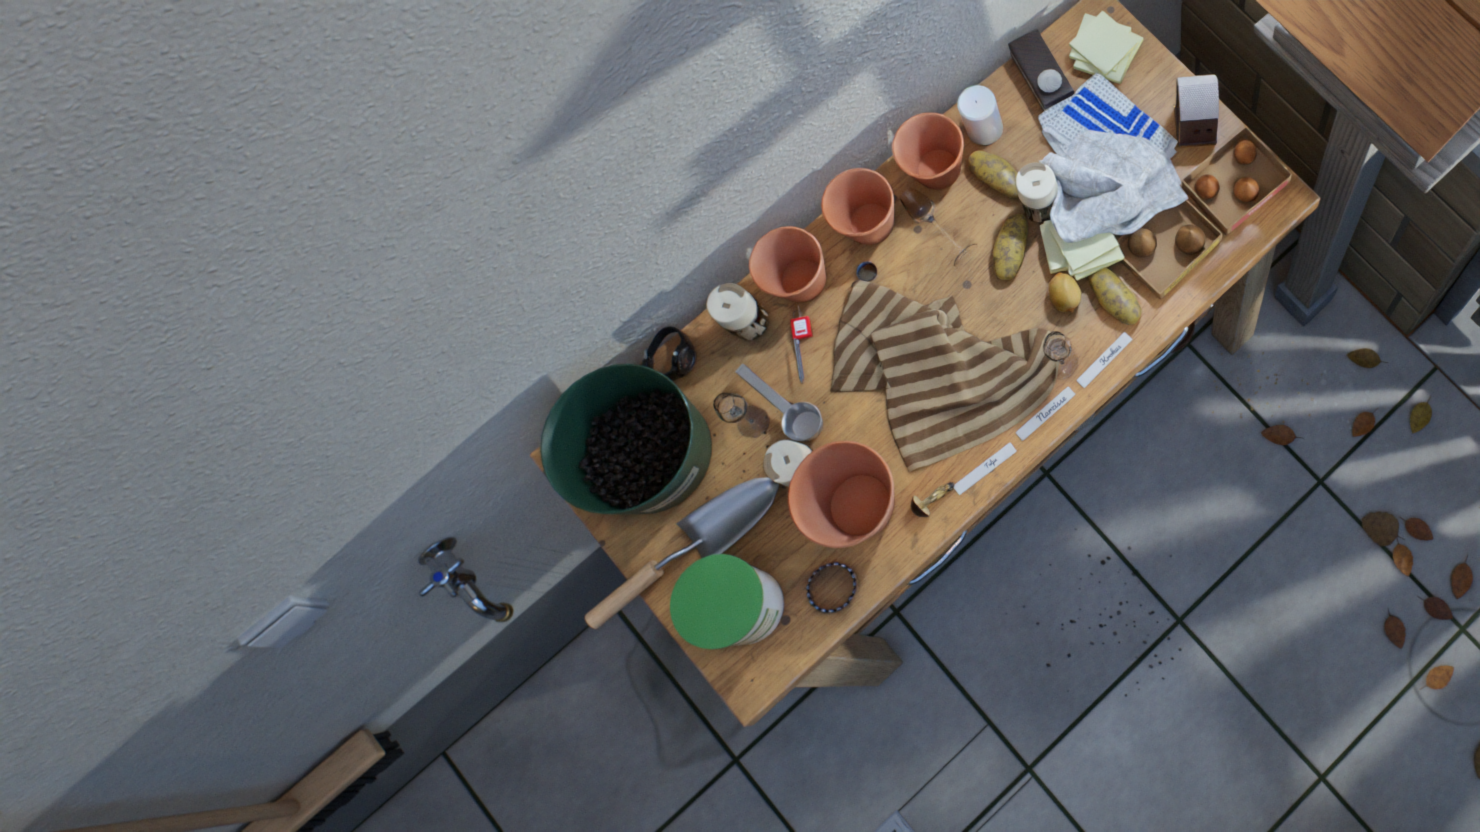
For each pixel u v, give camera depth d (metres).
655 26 1.430
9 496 1.245
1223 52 2.512
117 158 1.062
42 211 1.047
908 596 2.655
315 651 1.897
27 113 0.978
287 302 1.327
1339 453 2.752
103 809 1.789
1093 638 2.633
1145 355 1.940
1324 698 2.602
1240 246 1.994
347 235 1.319
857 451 1.790
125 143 1.057
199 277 1.218
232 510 1.512
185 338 1.261
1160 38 2.564
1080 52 2.048
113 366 1.221
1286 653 2.628
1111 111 2.039
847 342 1.929
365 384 1.521
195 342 1.275
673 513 1.863
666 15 1.430
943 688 2.602
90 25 0.963
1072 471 2.734
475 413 1.741
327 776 2.156
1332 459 2.748
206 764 1.907
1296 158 2.600
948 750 2.568
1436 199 2.216
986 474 1.883
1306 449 2.754
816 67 1.729
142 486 1.370
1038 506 2.712
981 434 1.900
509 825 2.516
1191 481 2.731
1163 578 2.670
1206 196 1.993
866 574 1.840
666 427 1.860
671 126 1.588
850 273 1.974
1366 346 2.823
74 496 1.308
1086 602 2.654
